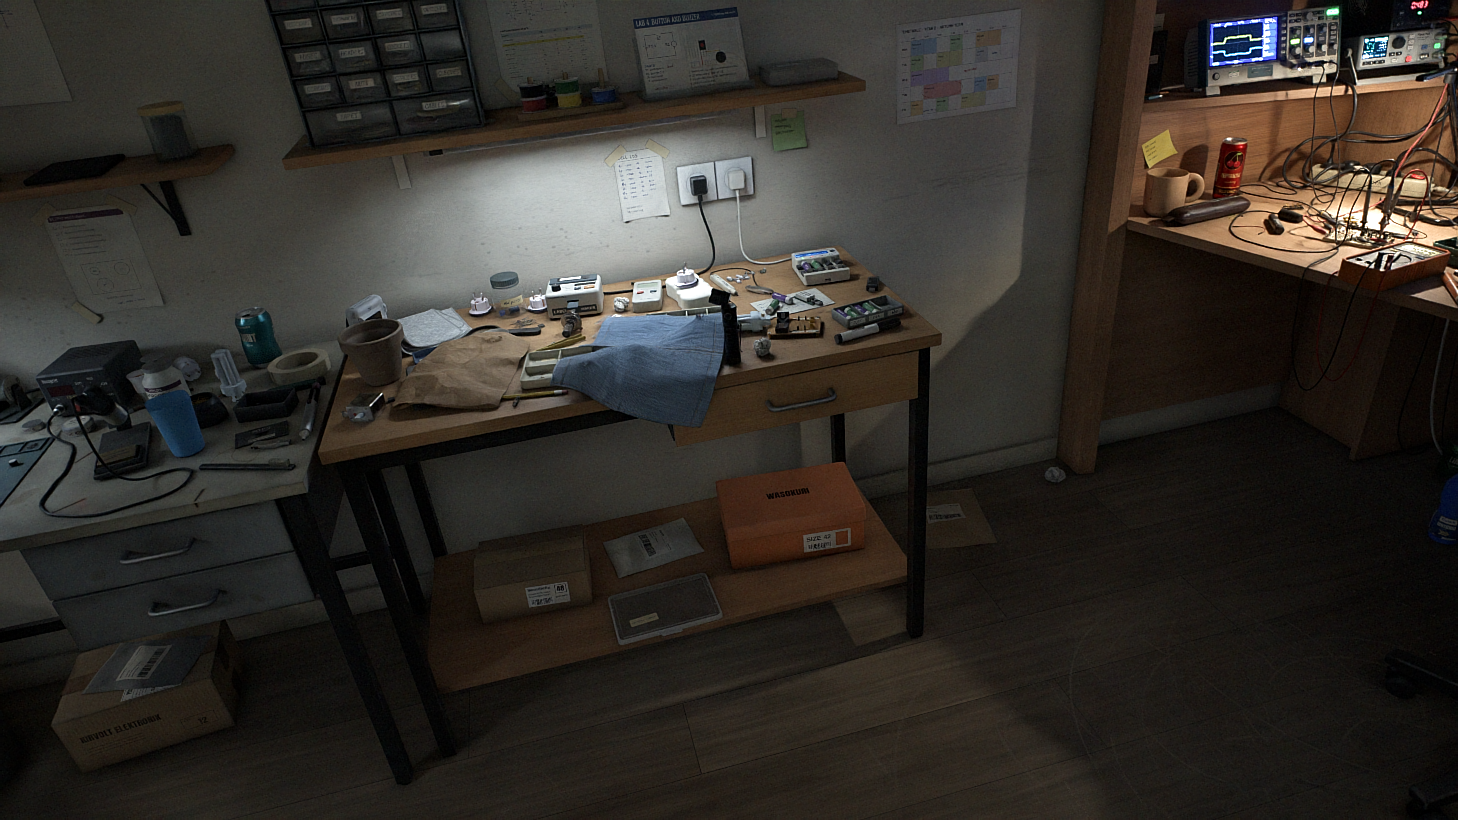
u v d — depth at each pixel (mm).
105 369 1657
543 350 1709
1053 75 2073
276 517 1448
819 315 1762
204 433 1587
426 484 2111
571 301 1835
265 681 2079
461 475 2168
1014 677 1900
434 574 2117
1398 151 2210
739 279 1971
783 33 1880
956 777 1698
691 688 1950
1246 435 2627
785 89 1724
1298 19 1978
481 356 1657
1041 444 2568
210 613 1498
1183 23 2073
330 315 1915
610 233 1985
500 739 1871
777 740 1809
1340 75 2108
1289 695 1799
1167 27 2067
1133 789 1644
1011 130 2111
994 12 1969
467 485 2185
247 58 1661
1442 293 1658
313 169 1776
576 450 2215
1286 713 1762
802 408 1649
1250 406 2727
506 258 1953
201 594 1478
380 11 1525
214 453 1519
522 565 1944
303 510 1459
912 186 2114
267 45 1660
